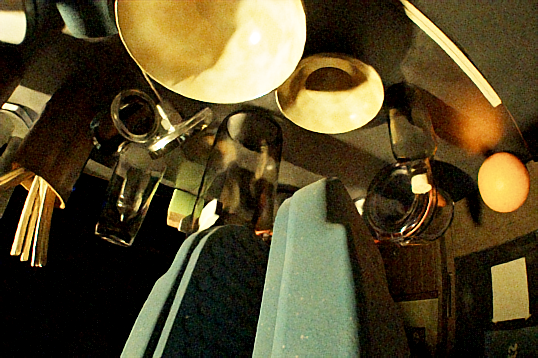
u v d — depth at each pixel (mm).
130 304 1643
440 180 318
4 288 1304
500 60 119
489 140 225
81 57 219
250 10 158
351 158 315
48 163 227
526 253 3510
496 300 816
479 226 1074
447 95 194
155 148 227
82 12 155
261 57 173
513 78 125
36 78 248
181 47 174
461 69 165
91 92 270
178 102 273
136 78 245
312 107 238
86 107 275
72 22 164
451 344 952
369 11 150
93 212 1863
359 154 304
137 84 253
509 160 204
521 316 641
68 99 258
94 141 264
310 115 243
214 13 163
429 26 141
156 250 1586
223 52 182
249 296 53
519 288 713
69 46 204
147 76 228
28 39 171
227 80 182
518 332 616
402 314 1360
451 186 326
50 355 1226
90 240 1745
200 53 181
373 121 250
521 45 101
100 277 1660
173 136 219
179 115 243
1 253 1414
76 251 1682
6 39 154
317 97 229
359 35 169
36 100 291
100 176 516
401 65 183
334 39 178
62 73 241
